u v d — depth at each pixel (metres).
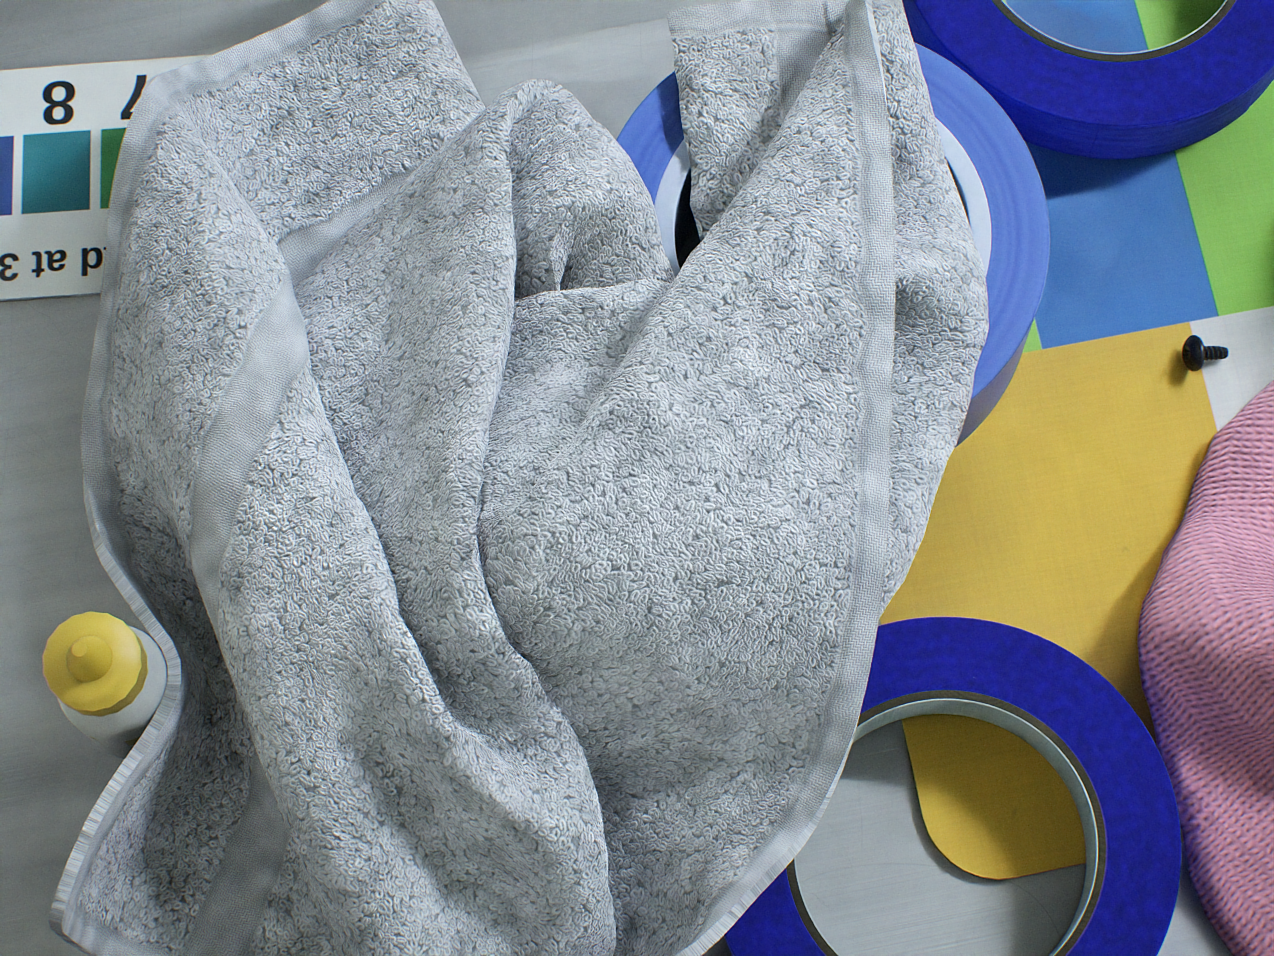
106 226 0.790
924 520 0.701
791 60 0.740
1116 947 0.707
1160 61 0.768
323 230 0.783
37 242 0.789
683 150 0.742
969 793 0.742
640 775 0.719
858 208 0.700
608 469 0.677
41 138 0.797
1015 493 0.762
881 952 0.734
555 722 0.697
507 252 0.717
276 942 0.734
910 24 0.789
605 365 0.710
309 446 0.707
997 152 0.740
